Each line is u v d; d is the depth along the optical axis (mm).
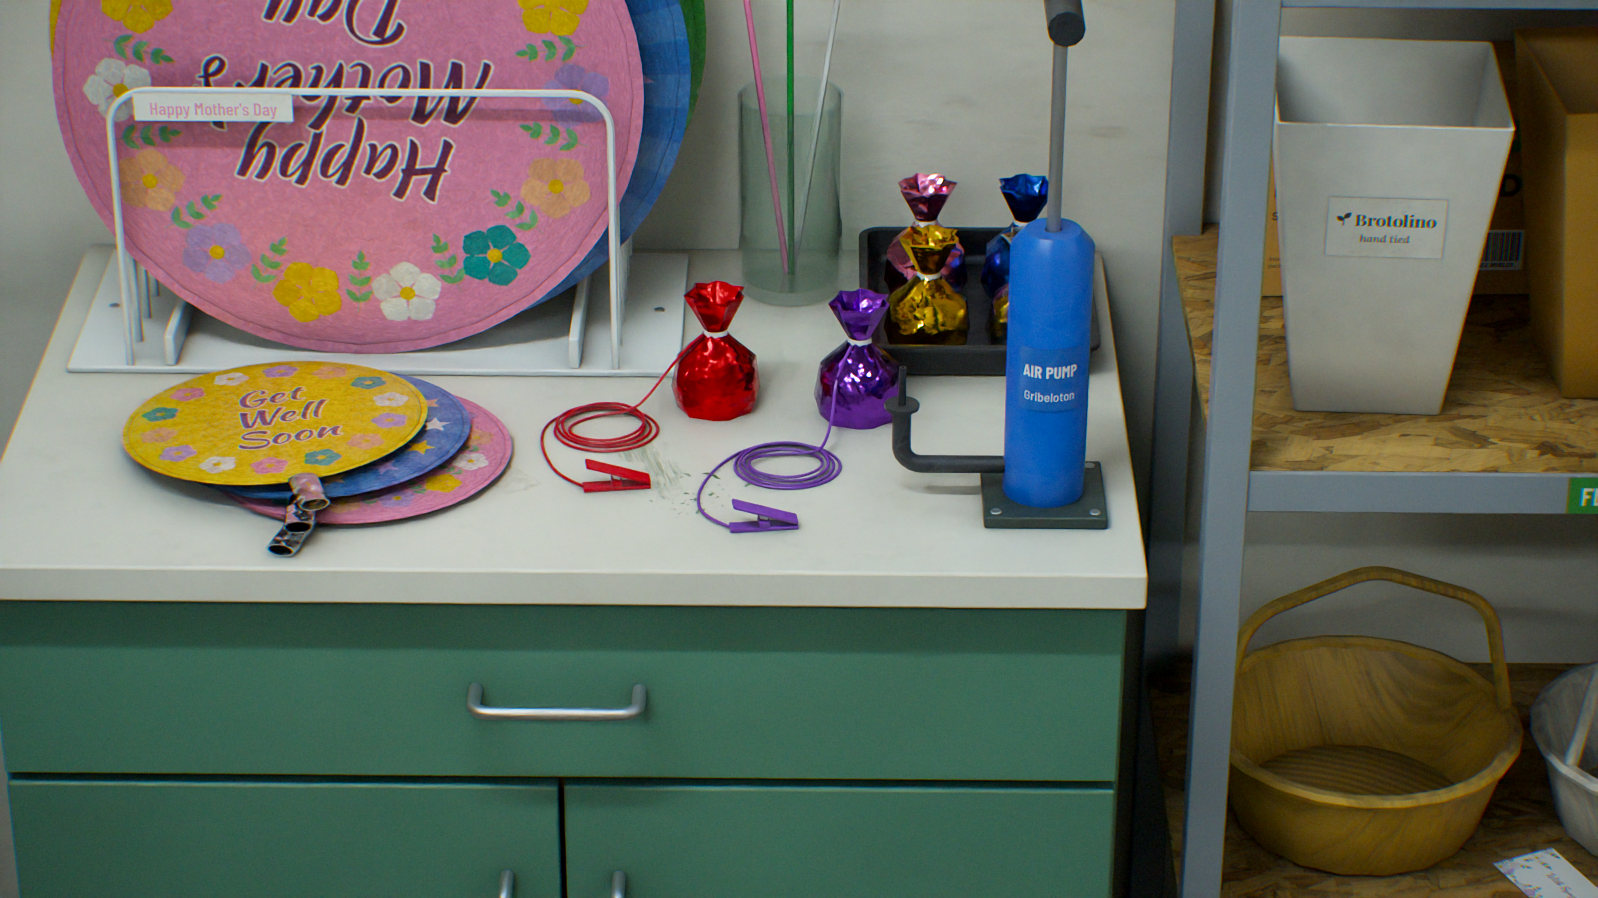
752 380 2938
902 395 2786
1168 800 3197
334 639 2789
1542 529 3341
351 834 2870
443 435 2878
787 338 3065
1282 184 2778
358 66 2904
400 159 2940
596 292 3125
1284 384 2932
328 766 2841
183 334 3036
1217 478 2808
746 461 2881
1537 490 2813
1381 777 3219
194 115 2901
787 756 2834
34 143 3179
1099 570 2737
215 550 2758
